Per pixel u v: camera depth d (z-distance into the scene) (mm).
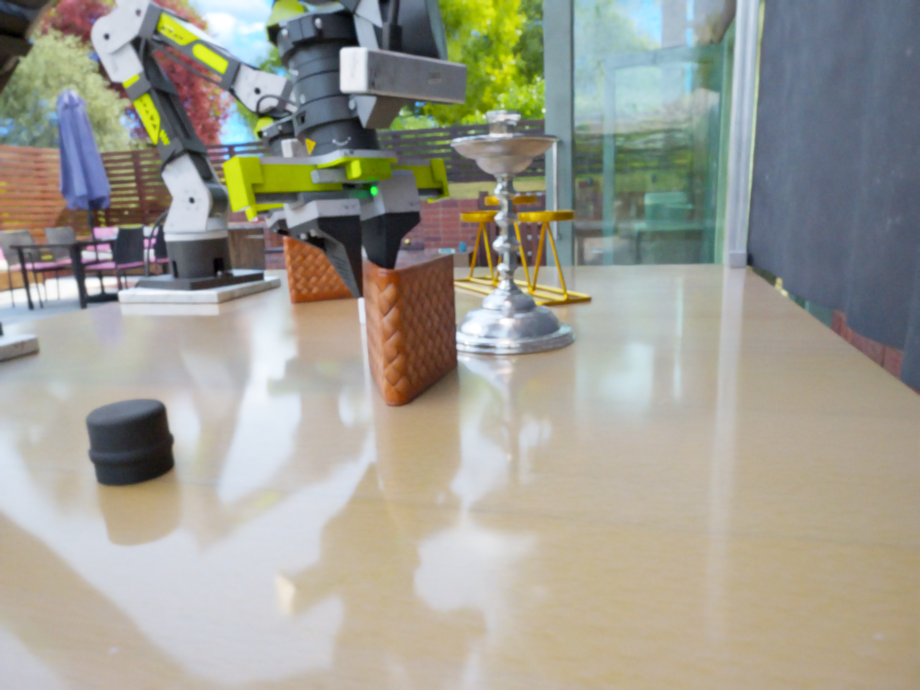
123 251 7067
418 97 419
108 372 568
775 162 990
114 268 7250
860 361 498
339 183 463
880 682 180
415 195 503
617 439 364
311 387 493
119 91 20205
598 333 637
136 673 196
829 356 516
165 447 342
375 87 392
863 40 625
